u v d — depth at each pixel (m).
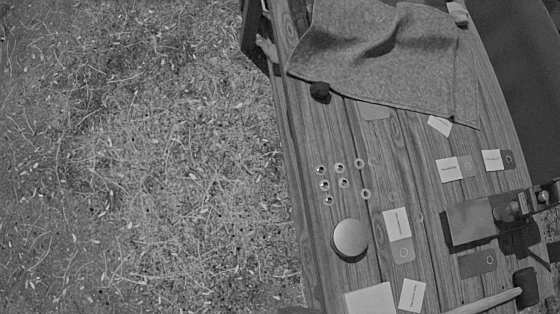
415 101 1.009
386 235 0.867
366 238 0.820
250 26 1.815
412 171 0.942
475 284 0.855
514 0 1.165
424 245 0.872
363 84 0.999
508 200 0.931
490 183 0.965
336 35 0.994
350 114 0.964
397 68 1.036
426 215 0.901
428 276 0.846
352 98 0.976
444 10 1.091
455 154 0.977
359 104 0.977
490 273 0.872
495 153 0.999
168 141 1.759
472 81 1.076
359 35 1.026
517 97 1.237
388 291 0.796
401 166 0.936
